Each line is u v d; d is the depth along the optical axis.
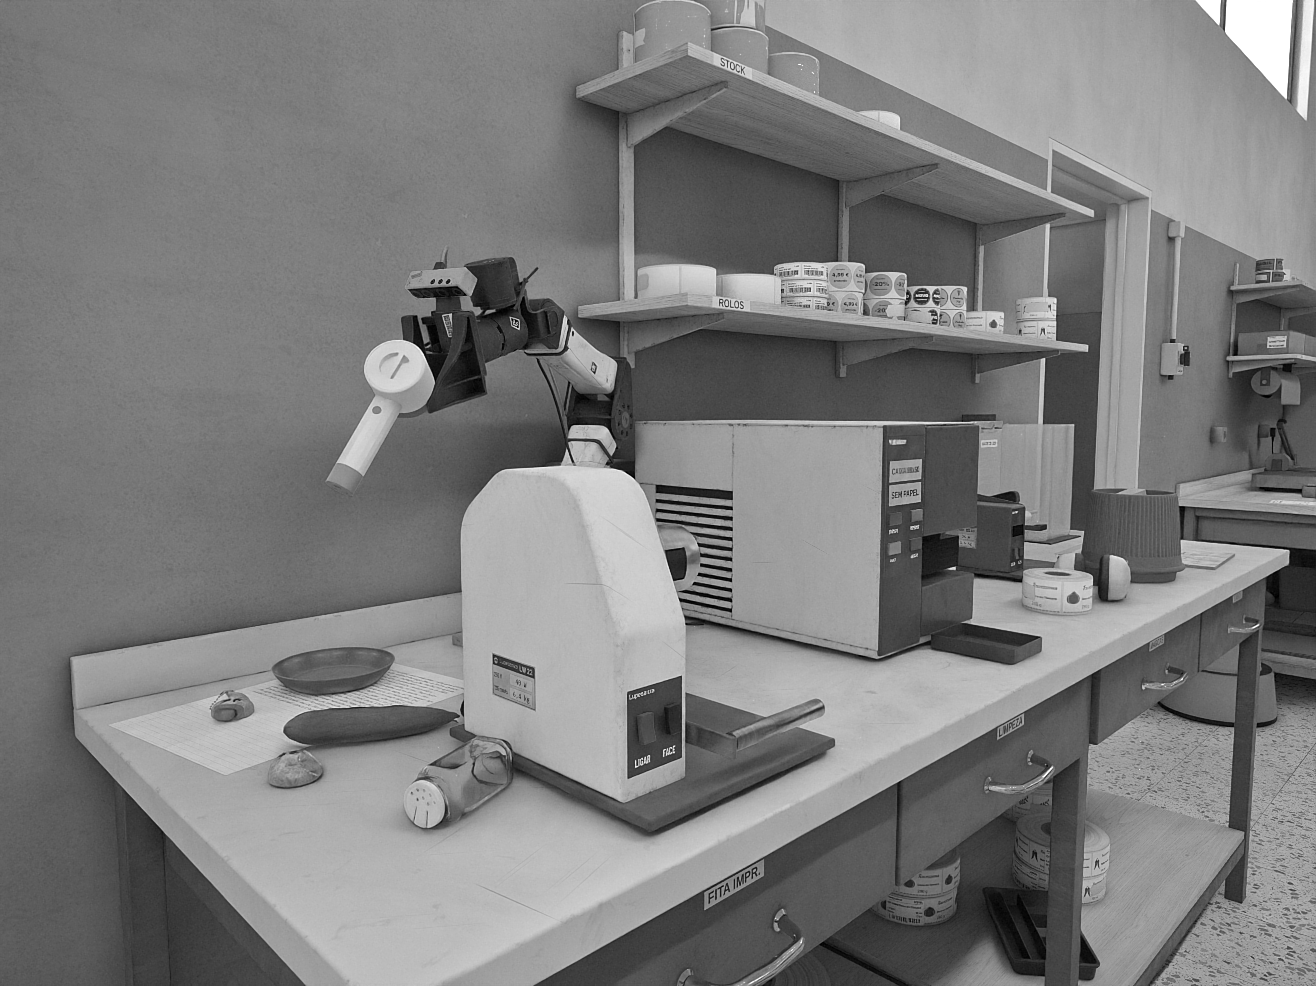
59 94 0.999
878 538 1.195
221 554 1.152
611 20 1.548
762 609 1.346
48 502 1.017
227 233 1.132
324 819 0.757
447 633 1.373
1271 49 5.037
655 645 0.761
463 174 1.364
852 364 2.134
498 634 0.857
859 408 2.167
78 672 1.031
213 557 1.145
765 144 1.749
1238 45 4.574
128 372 1.064
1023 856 1.967
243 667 1.161
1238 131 4.324
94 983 1.081
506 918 0.609
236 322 1.147
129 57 1.044
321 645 1.233
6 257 0.975
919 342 1.941
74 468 1.032
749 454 1.344
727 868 0.728
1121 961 1.714
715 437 1.390
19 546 1.000
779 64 1.609
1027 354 2.454
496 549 0.850
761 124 1.626
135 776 0.864
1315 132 5.523
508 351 1.163
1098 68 3.066
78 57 1.009
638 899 0.657
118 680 1.060
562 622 0.785
